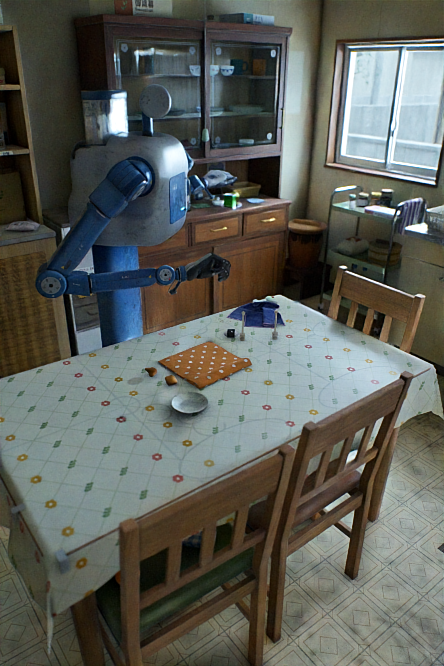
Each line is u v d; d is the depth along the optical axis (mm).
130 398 1503
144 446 1311
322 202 3981
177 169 2040
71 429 1370
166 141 1985
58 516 1100
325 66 3616
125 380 1590
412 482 2196
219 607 1283
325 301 3938
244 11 3157
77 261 1909
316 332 1896
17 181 2577
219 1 3036
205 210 3133
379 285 1976
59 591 1022
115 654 1341
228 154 3088
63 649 1539
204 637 1580
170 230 2082
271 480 1101
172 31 2623
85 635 1218
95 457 1271
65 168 2864
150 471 1229
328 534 1944
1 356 2598
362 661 1515
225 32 2770
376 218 3170
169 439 1337
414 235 2793
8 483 1186
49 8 2518
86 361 1692
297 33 3452
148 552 968
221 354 1726
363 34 3311
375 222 3638
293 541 1439
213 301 3335
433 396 1723
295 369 1658
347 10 3354
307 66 3606
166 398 1505
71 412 1438
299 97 3666
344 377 1617
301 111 3725
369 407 1295
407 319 1897
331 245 4025
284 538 1372
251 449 1304
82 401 1487
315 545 1898
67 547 1028
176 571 1080
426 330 2911
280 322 1953
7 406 1460
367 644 1561
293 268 3942
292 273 4160
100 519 1094
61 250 1878
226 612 1656
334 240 3987
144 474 1219
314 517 1984
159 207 1976
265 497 1348
